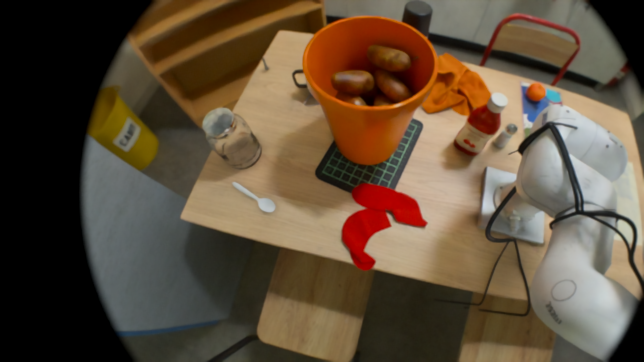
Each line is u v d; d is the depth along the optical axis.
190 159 1.500
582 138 0.365
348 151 0.631
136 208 0.586
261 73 0.807
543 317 0.251
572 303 0.222
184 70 1.456
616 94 1.877
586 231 0.300
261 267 1.290
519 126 0.765
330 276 0.858
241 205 0.642
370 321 1.218
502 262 0.613
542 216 0.641
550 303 0.243
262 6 1.319
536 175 0.343
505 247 0.604
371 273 0.866
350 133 0.528
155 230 0.665
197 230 0.858
